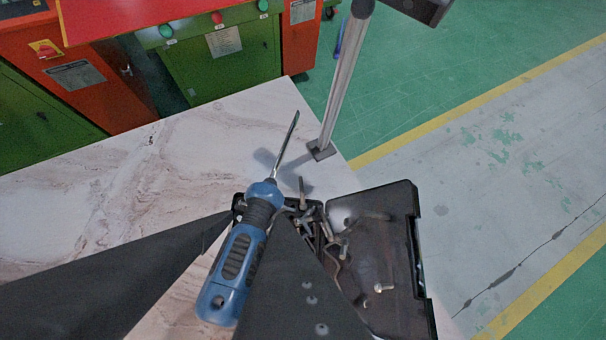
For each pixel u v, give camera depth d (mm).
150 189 503
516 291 1196
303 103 627
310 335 50
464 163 1501
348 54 295
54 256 438
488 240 1299
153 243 95
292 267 83
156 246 92
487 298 1174
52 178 501
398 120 1617
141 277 73
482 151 1549
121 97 1110
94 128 1178
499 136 1610
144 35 767
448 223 1327
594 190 1473
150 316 408
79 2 744
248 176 529
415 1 204
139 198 493
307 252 99
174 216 482
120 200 489
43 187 491
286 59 1431
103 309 59
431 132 1590
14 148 1062
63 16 712
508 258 1264
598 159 1577
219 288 126
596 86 1880
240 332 51
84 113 1086
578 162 1557
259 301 62
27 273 424
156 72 1673
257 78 1445
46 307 53
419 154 1510
